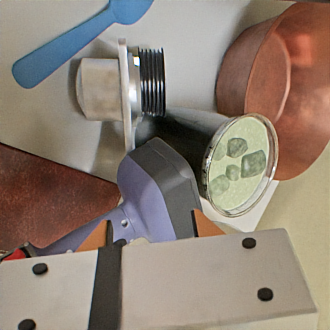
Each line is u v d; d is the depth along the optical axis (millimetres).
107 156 454
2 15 340
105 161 455
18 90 369
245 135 416
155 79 396
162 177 357
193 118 418
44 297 168
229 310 160
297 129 604
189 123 416
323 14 495
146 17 423
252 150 431
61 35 370
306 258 664
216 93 516
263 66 555
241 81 466
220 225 484
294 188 701
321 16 500
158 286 170
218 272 175
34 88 377
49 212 426
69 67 391
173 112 439
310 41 547
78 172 431
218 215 615
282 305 161
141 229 392
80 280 174
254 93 563
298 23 519
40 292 170
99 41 400
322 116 593
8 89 363
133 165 374
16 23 348
